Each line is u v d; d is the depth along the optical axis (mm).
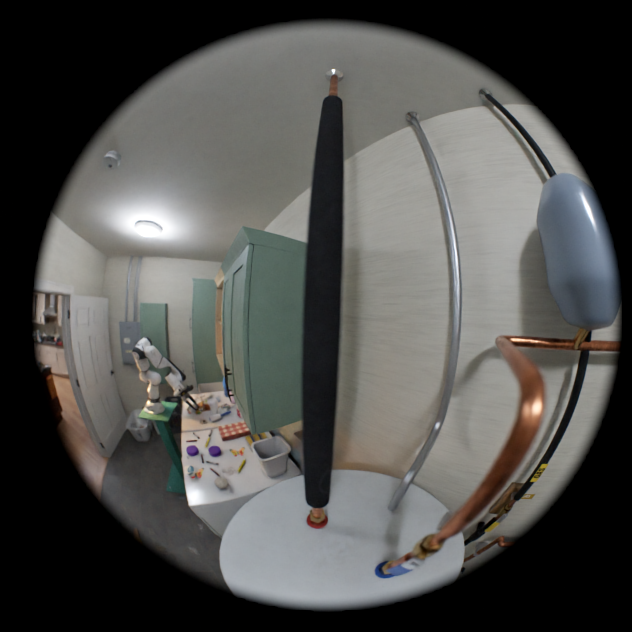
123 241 933
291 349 684
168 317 1905
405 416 433
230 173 655
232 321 765
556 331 141
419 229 415
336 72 160
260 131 420
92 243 578
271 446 799
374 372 533
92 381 598
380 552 98
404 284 461
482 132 172
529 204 157
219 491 466
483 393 276
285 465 721
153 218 823
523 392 53
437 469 316
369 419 533
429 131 310
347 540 141
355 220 601
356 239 599
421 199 397
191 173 554
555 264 93
